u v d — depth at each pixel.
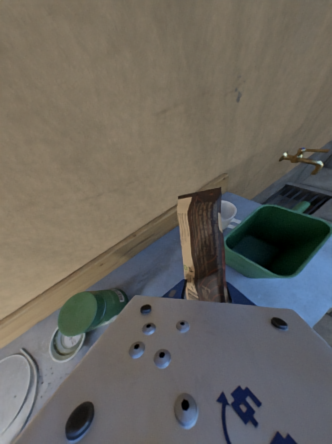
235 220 0.334
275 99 0.335
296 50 0.270
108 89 0.158
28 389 0.296
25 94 0.128
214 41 0.184
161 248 0.427
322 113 0.558
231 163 0.422
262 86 0.284
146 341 0.056
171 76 0.183
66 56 0.127
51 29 0.114
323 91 0.441
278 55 0.255
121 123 0.187
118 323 0.065
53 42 0.118
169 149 0.260
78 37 0.124
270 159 0.578
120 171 0.234
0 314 0.303
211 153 0.336
